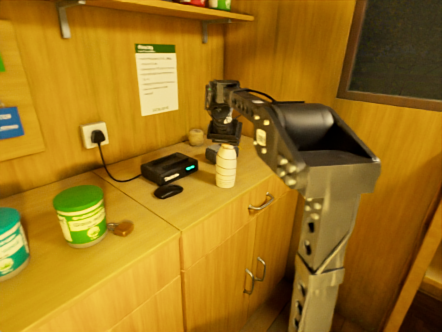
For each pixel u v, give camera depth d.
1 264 0.527
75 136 0.968
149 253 0.635
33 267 0.580
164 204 0.821
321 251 0.250
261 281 1.214
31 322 0.466
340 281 0.263
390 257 1.158
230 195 0.879
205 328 0.989
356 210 0.252
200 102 1.407
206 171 1.044
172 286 0.752
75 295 0.518
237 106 0.506
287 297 1.518
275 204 1.159
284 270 1.559
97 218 0.630
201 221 0.762
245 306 1.241
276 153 0.266
